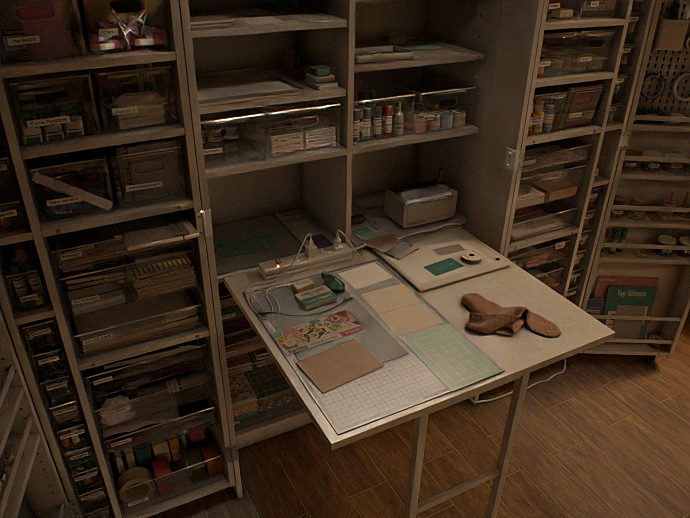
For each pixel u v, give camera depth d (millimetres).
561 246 2220
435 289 1749
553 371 2584
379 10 2013
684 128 2044
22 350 1399
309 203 2160
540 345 1524
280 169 2118
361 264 1864
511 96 1819
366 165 2282
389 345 1511
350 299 1690
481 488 2045
